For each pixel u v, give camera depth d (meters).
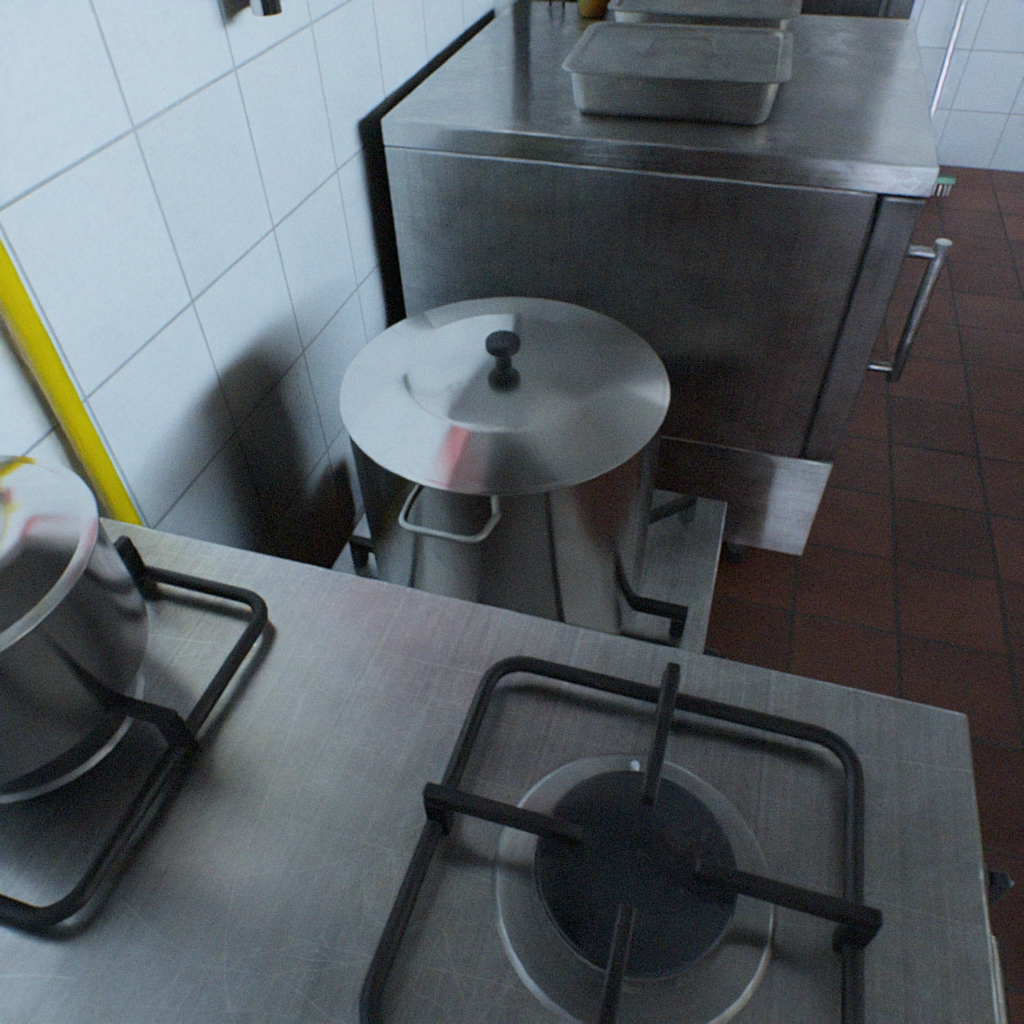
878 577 1.672
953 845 0.414
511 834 0.420
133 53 0.810
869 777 0.441
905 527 1.771
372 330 1.470
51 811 0.439
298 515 1.332
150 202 0.872
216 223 0.986
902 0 1.607
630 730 0.465
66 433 0.784
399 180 1.287
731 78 1.118
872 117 1.181
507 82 1.332
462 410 0.820
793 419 1.376
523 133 1.178
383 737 0.466
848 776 0.426
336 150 1.226
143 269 0.881
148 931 0.394
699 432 1.453
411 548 0.866
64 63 0.735
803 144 1.116
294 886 0.407
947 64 2.722
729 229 1.185
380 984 0.361
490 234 1.305
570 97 1.274
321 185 1.204
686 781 0.438
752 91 1.129
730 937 0.382
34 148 0.722
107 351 0.853
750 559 1.716
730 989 0.367
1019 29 2.778
